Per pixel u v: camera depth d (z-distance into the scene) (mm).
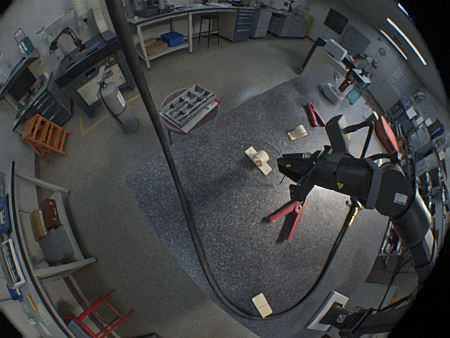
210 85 1757
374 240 242
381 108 2359
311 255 259
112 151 1382
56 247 650
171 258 1053
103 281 883
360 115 476
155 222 288
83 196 1187
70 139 1429
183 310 853
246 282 243
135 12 1179
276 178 332
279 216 284
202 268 250
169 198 308
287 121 398
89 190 1217
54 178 1222
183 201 284
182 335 712
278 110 412
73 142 1413
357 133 418
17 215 342
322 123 406
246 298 226
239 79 1838
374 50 1333
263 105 415
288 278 240
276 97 434
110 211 1162
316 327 139
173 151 348
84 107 1326
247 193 318
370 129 93
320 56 1442
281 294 224
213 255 267
